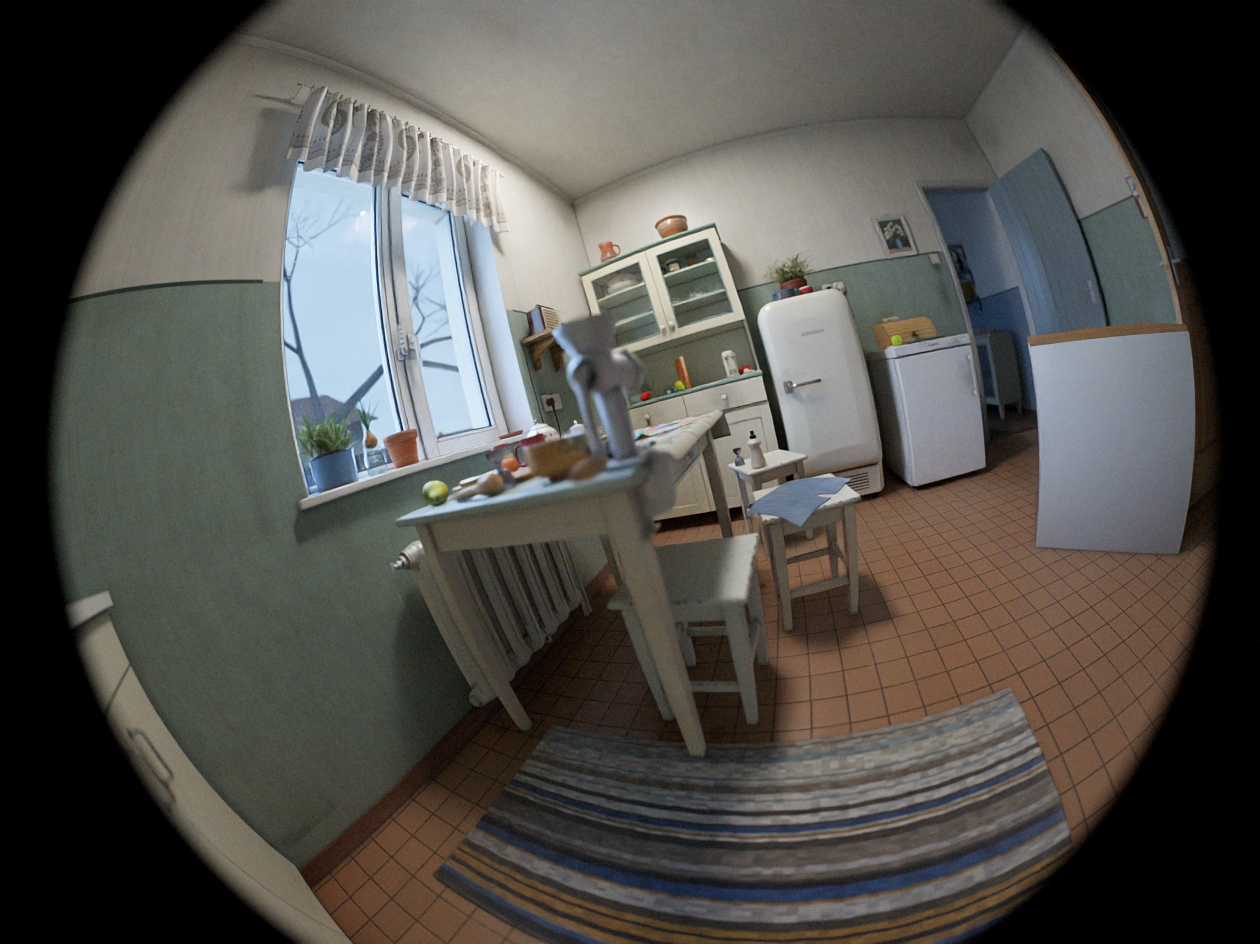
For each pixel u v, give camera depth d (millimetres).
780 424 2470
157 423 269
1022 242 1268
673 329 2267
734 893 294
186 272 286
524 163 1867
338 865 252
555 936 224
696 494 2306
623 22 826
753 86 1379
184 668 216
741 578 728
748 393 2058
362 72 595
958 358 1442
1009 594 683
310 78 393
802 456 1604
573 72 1143
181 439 335
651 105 1544
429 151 1003
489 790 645
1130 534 348
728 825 463
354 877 239
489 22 644
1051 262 1053
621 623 1453
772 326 1806
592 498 620
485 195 1404
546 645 1368
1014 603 637
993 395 2272
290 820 246
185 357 335
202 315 365
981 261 2071
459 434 1410
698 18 815
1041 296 1302
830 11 606
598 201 2517
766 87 1380
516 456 1147
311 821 295
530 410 1662
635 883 357
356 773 499
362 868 280
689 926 238
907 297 1927
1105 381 417
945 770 349
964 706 465
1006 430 1938
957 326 1817
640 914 279
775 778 549
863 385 1701
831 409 1787
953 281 1741
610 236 2562
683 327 2242
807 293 1797
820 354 1745
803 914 201
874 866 238
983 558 915
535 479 765
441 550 806
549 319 1709
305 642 548
